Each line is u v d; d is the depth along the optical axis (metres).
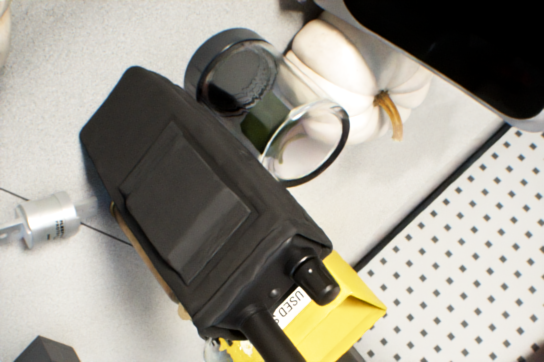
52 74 0.307
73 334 0.497
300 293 0.560
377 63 0.367
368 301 0.579
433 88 0.530
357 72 0.364
